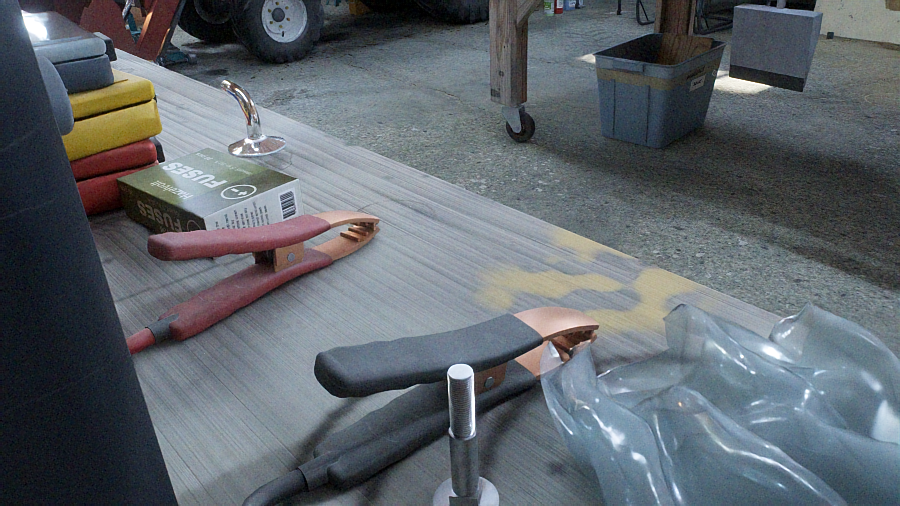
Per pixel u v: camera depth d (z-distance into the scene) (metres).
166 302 0.408
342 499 0.275
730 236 2.441
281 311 0.394
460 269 0.427
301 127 0.675
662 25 3.792
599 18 5.810
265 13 4.752
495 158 3.172
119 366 0.149
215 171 0.503
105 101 0.495
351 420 0.314
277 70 4.739
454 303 0.394
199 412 0.323
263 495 0.263
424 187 0.537
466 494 0.258
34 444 0.137
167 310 0.400
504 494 0.274
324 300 0.403
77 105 0.482
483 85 4.215
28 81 0.121
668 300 0.388
